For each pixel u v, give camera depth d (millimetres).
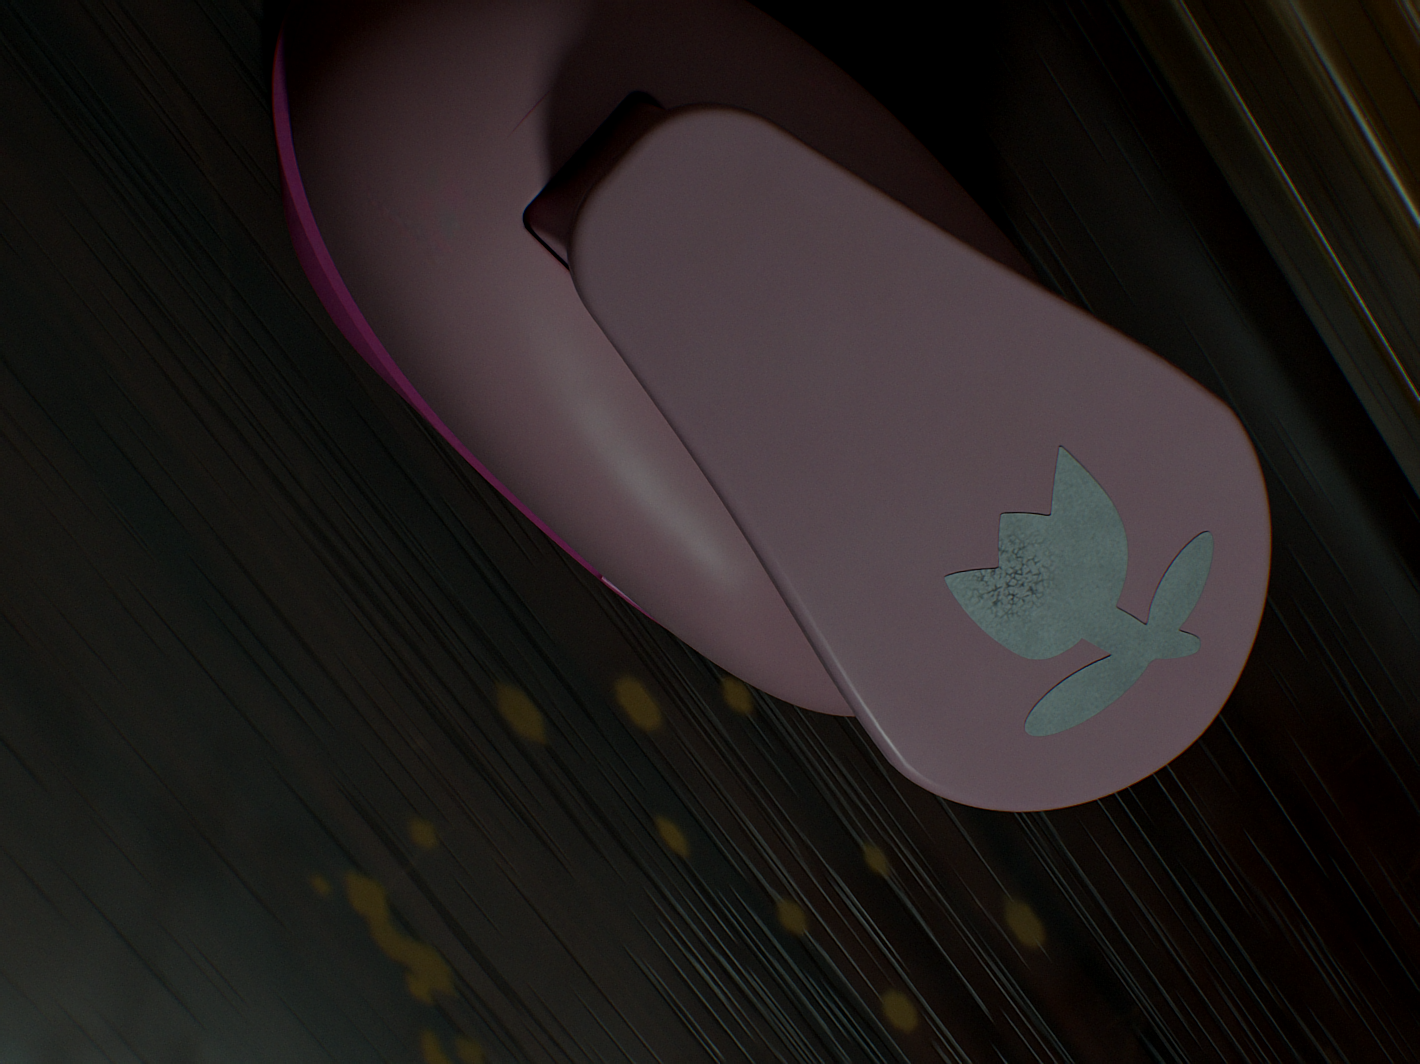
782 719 214
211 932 204
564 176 162
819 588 154
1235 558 162
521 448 167
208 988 205
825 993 220
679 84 161
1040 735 160
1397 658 229
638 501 168
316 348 197
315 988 207
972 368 154
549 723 208
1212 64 194
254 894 204
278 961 206
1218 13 186
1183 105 204
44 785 198
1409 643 229
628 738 210
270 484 198
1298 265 206
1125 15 202
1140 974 228
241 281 194
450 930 209
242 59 191
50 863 199
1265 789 228
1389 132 181
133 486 195
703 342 152
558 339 163
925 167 170
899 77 205
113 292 192
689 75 162
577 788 210
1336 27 178
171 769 200
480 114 161
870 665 156
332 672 202
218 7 189
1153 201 213
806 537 154
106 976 202
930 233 153
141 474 195
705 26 163
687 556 170
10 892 199
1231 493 160
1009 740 160
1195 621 162
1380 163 182
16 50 186
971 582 156
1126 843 225
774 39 166
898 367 153
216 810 202
